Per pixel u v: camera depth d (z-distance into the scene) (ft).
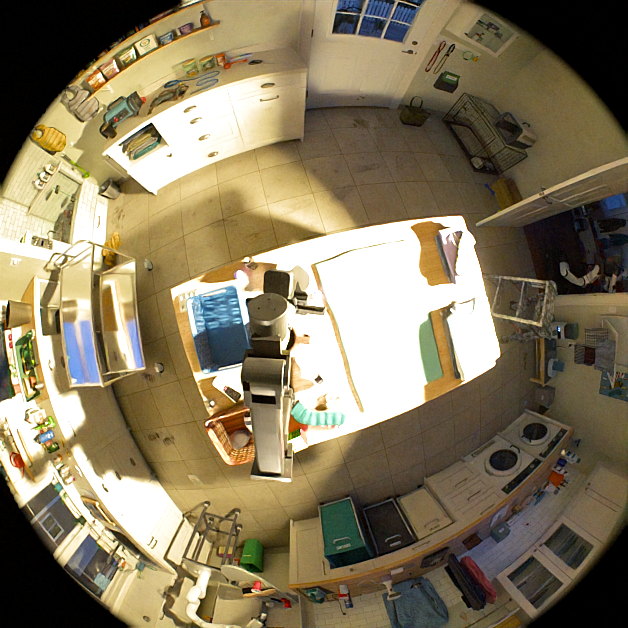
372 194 5.604
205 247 5.167
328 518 5.052
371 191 5.595
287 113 3.821
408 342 2.810
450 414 6.283
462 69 2.599
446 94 4.253
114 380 3.076
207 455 5.451
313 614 2.554
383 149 5.557
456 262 2.623
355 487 6.052
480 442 6.600
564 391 5.574
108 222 4.541
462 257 2.611
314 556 4.117
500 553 2.679
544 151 3.256
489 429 6.615
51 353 2.382
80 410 3.051
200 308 2.436
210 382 2.555
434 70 2.993
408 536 4.150
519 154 4.160
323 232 5.517
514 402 6.732
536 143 3.365
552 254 6.179
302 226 5.445
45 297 2.646
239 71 2.159
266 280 1.155
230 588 3.032
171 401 5.252
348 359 2.724
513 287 6.396
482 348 2.774
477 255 6.111
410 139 5.637
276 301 1.055
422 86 4.041
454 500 4.722
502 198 5.851
